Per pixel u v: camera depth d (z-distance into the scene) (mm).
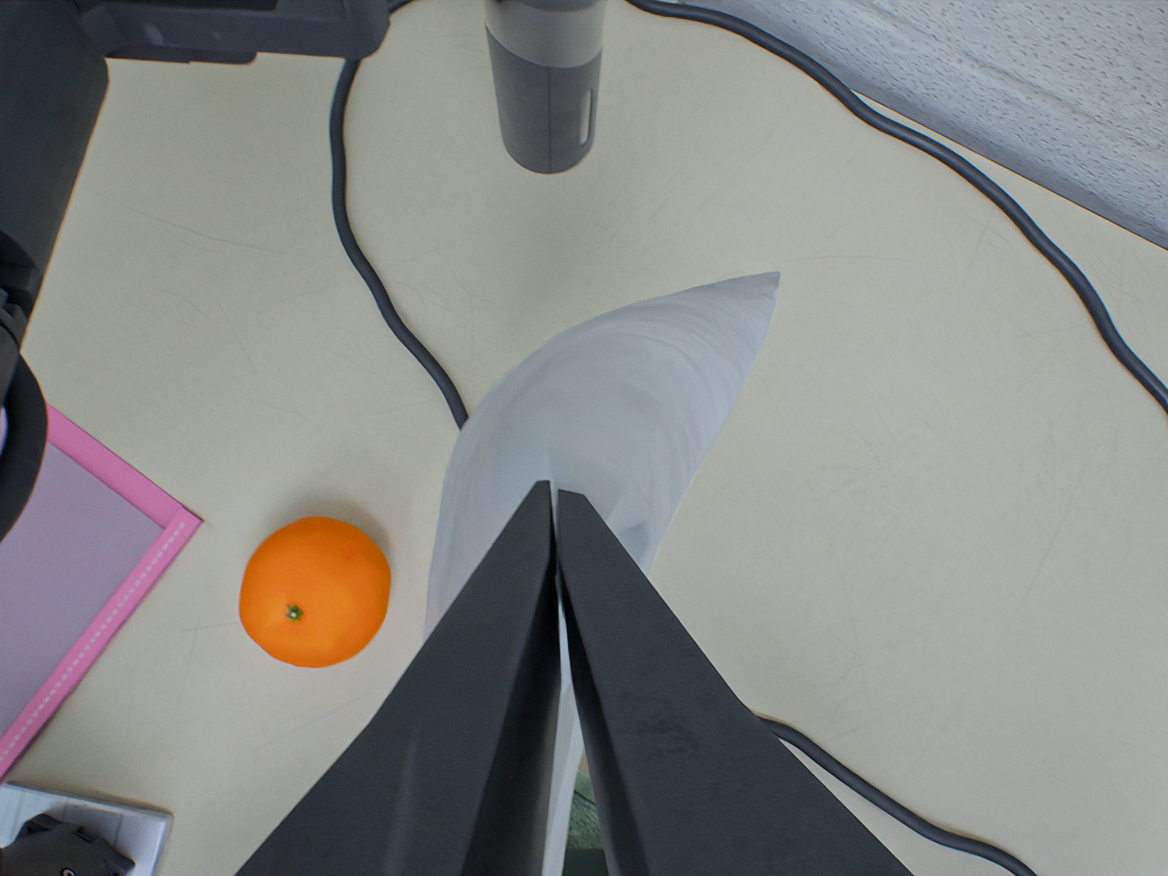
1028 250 452
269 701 423
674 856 50
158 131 451
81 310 441
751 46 461
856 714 426
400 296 444
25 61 159
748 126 456
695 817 53
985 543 436
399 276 445
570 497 90
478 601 74
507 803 64
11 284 163
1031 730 427
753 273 448
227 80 455
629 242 449
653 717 61
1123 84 396
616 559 79
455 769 57
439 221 449
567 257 448
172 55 191
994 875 419
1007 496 438
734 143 455
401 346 442
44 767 418
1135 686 429
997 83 435
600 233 449
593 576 77
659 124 456
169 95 454
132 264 444
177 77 455
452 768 58
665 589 431
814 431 440
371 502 433
